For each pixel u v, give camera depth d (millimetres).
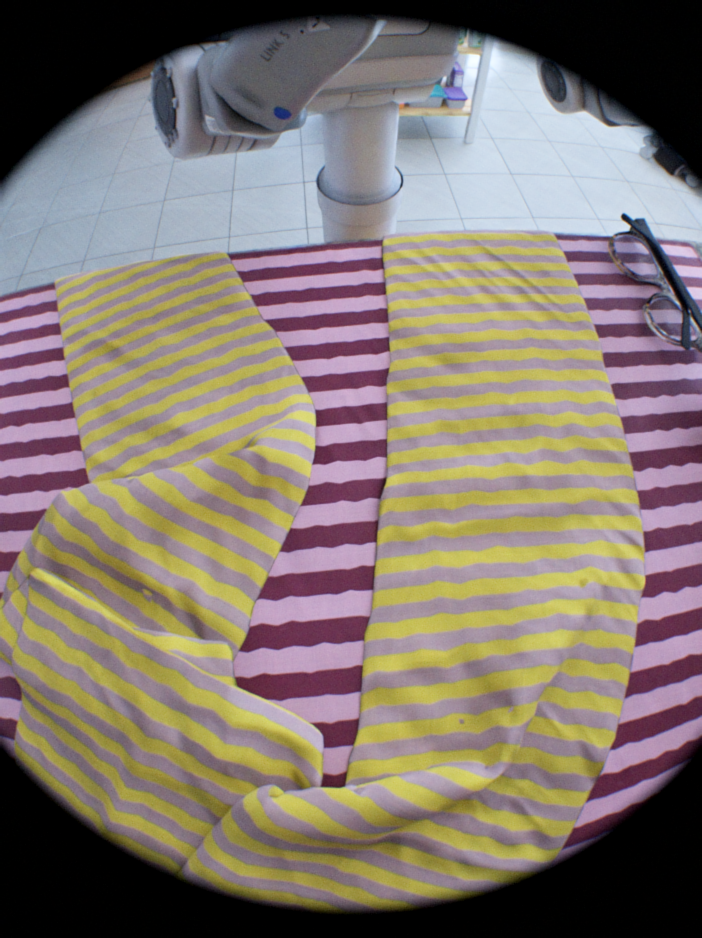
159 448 256
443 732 196
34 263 1589
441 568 227
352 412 266
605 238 326
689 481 245
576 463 248
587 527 233
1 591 225
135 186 1751
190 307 297
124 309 299
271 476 232
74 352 286
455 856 174
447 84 1765
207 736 184
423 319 290
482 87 1549
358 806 159
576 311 292
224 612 218
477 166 1753
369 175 447
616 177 1759
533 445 253
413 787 165
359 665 212
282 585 227
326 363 280
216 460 224
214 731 185
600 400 264
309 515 241
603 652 208
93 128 2035
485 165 1757
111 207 1699
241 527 236
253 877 158
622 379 273
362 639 216
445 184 1698
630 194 1710
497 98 2028
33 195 1799
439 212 1626
